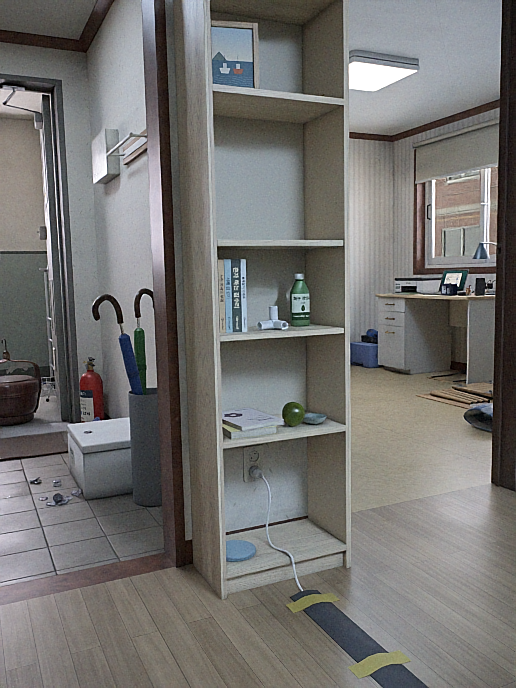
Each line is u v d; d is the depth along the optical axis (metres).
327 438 2.027
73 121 3.728
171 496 2.000
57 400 4.623
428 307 5.668
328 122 1.890
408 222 6.337
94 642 1.604
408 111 5.448
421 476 2.845
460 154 5.593
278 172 2.010
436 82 4.628
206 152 1.661
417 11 3.356
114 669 1.492
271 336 1.789
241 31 1.757
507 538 2.170
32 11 3.250
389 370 5.928
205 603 1.783
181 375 1.958
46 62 3.634
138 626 1.673
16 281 5.542
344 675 1.450
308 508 2.179
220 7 1.840
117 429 2.870
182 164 1.844
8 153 5.414
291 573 1.915
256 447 2.084
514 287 2.548
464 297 4.851
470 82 4.646
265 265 2.023
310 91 1.972
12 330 5.568
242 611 1.736
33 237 5.566
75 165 3.757
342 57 1.799
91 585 1.902
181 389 1.963
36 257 5.593
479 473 2.869
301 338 2.105
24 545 2.200
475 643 1.564
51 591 1.872
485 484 2.720
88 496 2.632
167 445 2.000
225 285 1.793
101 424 2.976
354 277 6.436
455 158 5.652
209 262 1.698
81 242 3.816
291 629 1.643
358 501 2.552
